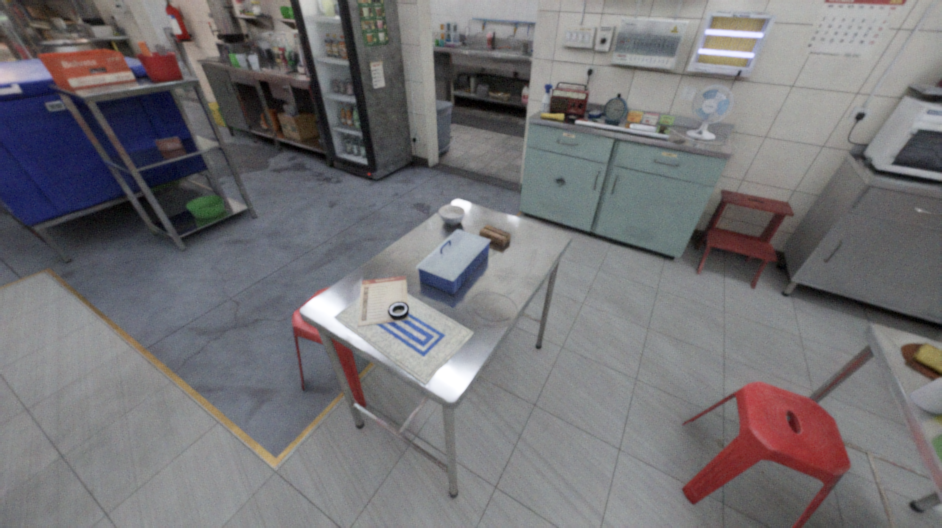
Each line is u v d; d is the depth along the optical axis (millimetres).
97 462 1393
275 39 3832
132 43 5558
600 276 2410
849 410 1663
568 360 1846
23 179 2079
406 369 911
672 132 2295
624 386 1732
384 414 1584
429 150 3712
